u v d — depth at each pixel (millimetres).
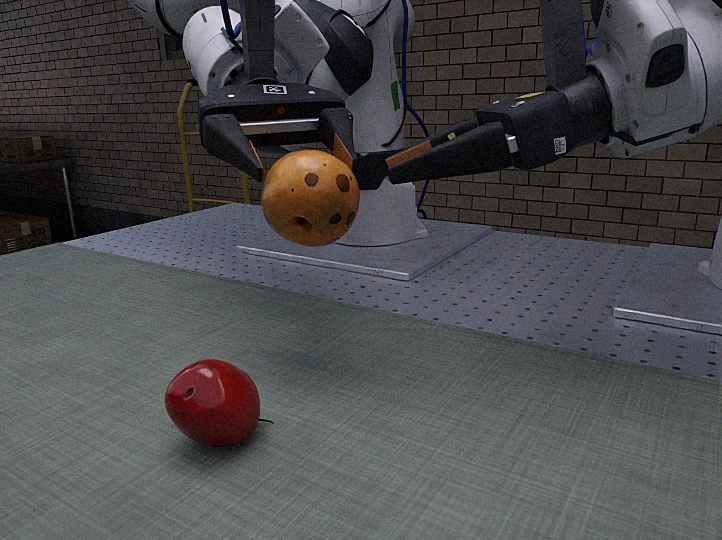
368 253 813
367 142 820
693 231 1646
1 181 3974
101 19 2902
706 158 1581
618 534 300
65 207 3569
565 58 395
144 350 538
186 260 847
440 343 535
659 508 318
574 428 395
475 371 480
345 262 772
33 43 3306
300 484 346
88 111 3174
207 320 607
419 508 323
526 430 394
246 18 478
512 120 359
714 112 381
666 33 325
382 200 845
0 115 3742
